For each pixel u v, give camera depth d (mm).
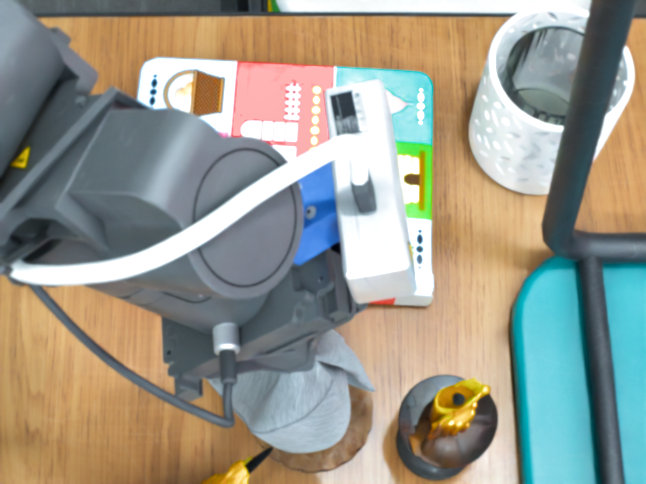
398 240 468
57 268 434
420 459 727
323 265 519
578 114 642
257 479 778
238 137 424
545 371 793
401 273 467
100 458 779
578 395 788
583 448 775
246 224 429
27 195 440
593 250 804
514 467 786
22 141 465
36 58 439
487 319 823
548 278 817
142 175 404
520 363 796
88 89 468
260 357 586
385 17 909
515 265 839
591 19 572
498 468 786
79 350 805
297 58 893
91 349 485
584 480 767
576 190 717
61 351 804
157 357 805
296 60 892
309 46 897
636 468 771
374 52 897
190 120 412
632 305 812
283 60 892
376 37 902
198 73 850
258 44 896
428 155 834
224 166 420
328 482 779
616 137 878
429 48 900
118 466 777
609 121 772
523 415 783
